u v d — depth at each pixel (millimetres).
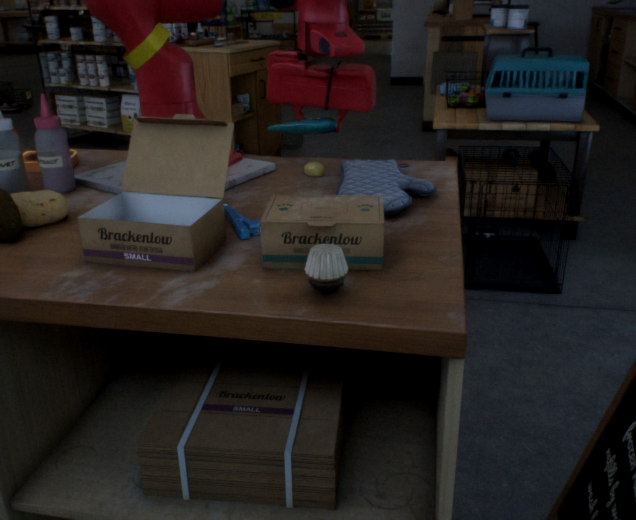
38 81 9082
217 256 927
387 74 9185
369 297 796
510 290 2779
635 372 1267
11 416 1021
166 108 1206
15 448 1036
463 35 5360
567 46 7708
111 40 4823
